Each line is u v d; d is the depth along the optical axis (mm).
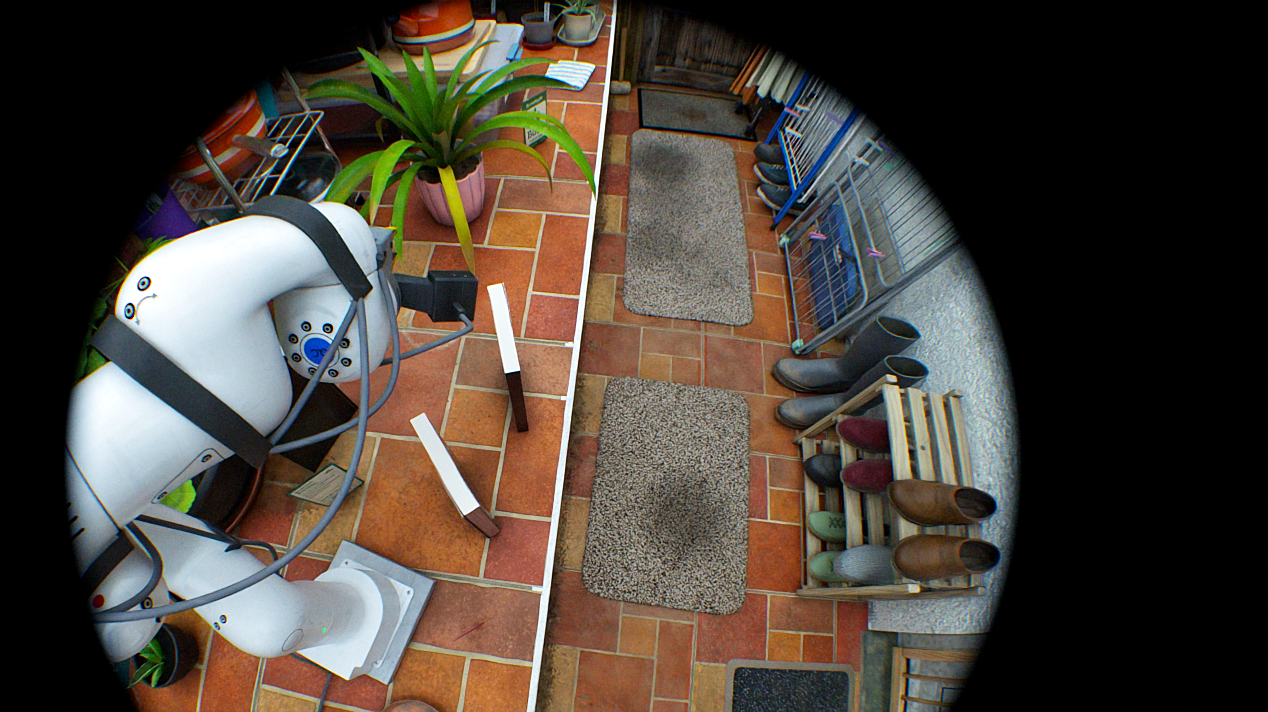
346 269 245
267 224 209
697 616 1210
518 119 662
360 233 254
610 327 1508
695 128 1846
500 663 619
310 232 219
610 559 1257
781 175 1618
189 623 639
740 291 1540
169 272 171
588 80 1044
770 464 1342
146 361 171
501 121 677
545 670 1174
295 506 697
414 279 365
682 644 1186
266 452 253
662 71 1900
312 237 220
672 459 1347
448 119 673
